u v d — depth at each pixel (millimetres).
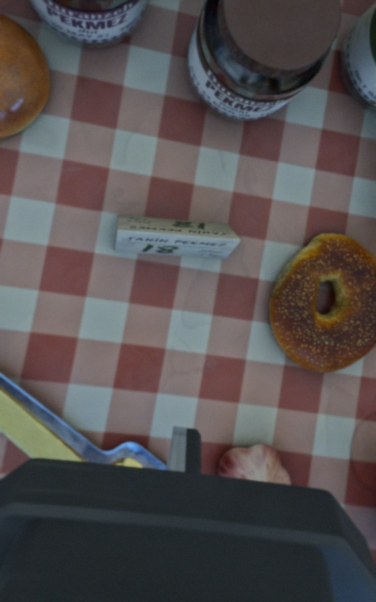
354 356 526
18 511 186
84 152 516
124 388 517
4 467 500
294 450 543
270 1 408
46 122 511
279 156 547
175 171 529
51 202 510
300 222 549
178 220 527
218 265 534
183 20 534
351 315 526
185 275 529
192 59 490
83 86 517
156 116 528
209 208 534
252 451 516
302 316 517
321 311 550
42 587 164
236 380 535
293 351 520
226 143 538
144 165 525
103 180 518
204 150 535
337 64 559
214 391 531
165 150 528
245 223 540
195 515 193
